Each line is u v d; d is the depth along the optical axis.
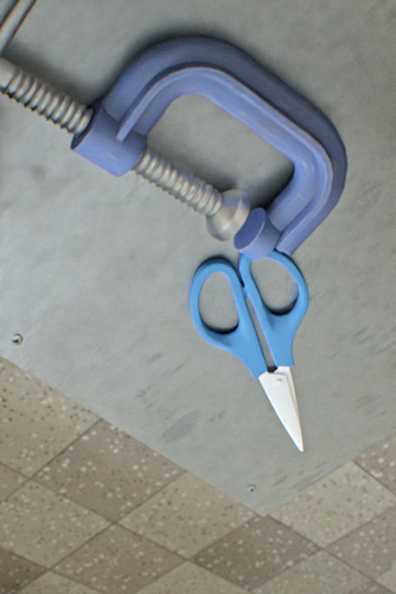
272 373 0.385
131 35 0.256
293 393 0.397
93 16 0.249
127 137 0.266
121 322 0.357
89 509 1.749
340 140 0.282
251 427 0.419
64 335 0.360
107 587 2.003
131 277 0.338
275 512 1.816
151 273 0.338
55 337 0.360
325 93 0.278
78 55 0.260
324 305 0.359
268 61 0.267
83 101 0.274
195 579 2.009
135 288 0.343
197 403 0.402
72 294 0.342
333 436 0.430
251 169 0.302
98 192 0.305
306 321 0.366
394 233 0.330
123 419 0.406
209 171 0.301
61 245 0.322
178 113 0.281
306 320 0.365
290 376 0.388
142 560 1.921
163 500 1.745
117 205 0.310
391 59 0.267
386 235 0.331
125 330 0.361
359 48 0.264
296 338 0.373
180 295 0.348
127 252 0.328
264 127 0.273
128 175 0.300
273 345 0.367
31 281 0.335
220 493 1.743
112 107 0.261
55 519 1.765
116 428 1.554
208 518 1.811
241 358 0.371
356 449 0.441
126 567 1.939
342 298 0.356
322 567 2.021
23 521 1.760
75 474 1.651
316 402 0.408
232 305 0.355
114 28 0.253
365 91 0.278
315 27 0.257
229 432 0.421
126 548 1.876
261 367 0.377
